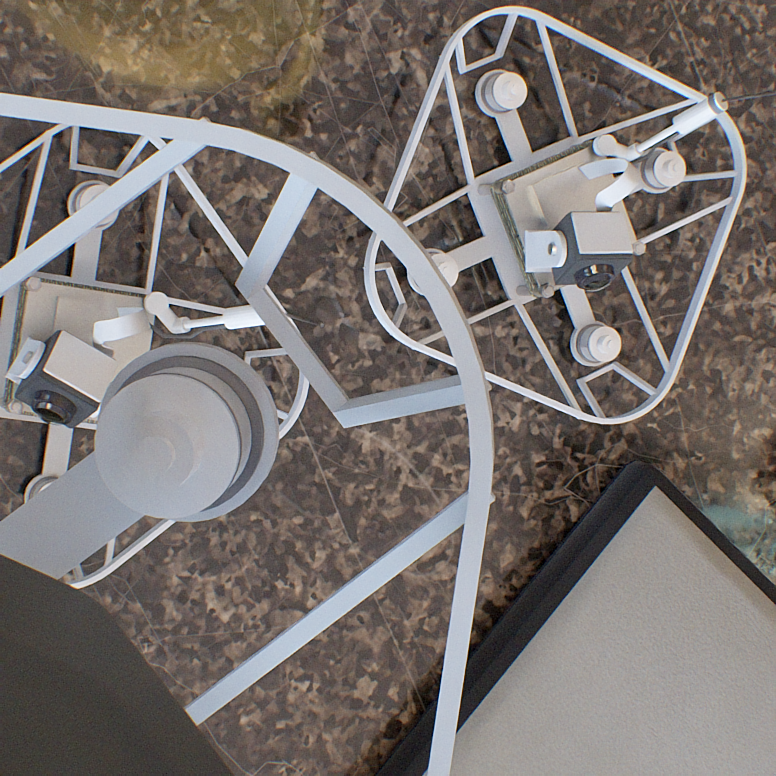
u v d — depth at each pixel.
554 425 0.435
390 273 0.417
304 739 0.417
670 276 0.444
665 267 0.444
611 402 0.441
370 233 0.416
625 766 0.429
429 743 0.415
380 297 0.418
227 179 0.404
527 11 0.412
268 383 0.409
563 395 0.436
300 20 0.408
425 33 0.418
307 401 0.413
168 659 0.405
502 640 0.422
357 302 0.416
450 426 0.426
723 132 0.448
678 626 0.432
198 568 0.406
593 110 0.435
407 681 0.425
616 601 0.426
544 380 0.434
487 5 0.424
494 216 0.422
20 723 0.076
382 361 0.419
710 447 0.451
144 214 0.397
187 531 0.405
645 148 0.412
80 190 0.386
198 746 0.079
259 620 0.412
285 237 0.106
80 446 0.395
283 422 0.399
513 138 0.423
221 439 0.103
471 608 0.100
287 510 0.413
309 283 0.412
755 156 0.451
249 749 0.412
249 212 0.406
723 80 0.447
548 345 0.434
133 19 0.394
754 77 0.450
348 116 0.413
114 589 0.399
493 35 0.424
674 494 0.433
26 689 0.079
